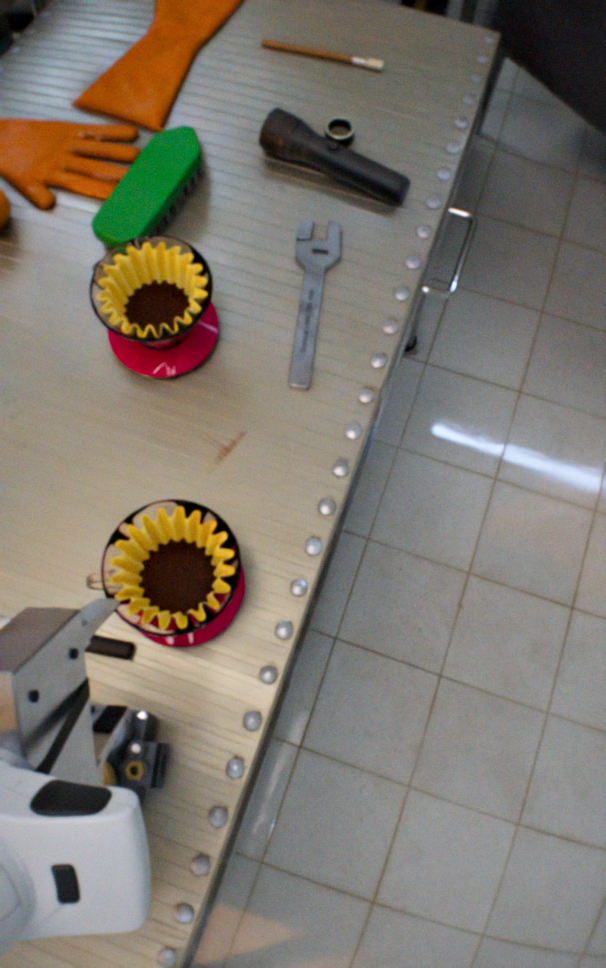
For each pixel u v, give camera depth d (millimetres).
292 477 744
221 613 687
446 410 1623
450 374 1650
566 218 1784
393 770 1391
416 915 1311
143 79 893
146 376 779
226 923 1308
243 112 891
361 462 1347
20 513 733
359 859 1343
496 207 1792
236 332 796
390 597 1494
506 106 1898
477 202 1797
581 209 1792
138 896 319
